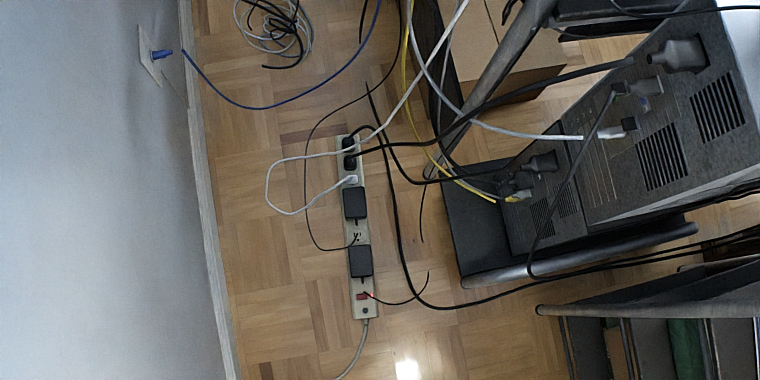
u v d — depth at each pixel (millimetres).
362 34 1311
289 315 1167
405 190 1235
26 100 456
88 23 639
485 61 1082
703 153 463
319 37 1305
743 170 419
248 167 1231
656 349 802
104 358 526
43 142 482
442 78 794
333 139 1253
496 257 1106
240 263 1186
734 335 598
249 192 1219
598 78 1315
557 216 840
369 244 1178
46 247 454
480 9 1107
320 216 1215
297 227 1208
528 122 1281
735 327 601
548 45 1097
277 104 1248
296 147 1245
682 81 477
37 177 459
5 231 389
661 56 435
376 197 1229
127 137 738
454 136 920
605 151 655
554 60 1090
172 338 770
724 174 437
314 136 1252
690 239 1238
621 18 551
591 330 1066
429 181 971
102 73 672
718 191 615
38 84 485
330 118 1263
